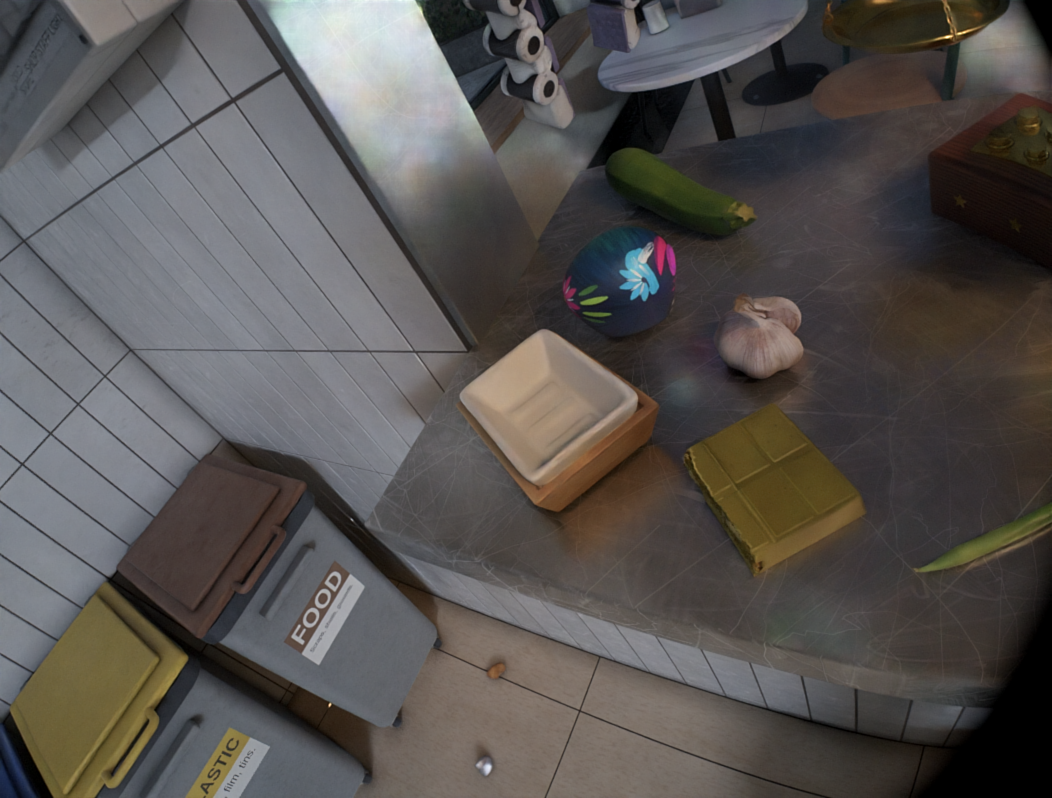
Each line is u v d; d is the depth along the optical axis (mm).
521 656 1268
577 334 490
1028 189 292
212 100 480
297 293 656
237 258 665
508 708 1192
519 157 2322
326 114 425
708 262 474
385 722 1202
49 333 1081
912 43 304
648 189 532
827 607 251
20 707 918
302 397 895
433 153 505
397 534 425
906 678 215
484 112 2503
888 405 305
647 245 406
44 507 1062
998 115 347
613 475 369
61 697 888
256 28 400
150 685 832
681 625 285
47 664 976
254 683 1391
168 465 1257
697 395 381
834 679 248
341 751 1133
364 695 1151
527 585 356
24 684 983
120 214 737
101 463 1149
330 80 422
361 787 1203
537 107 270
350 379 758
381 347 652
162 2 383
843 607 247
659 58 1539
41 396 1067
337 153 456
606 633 1039
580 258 433
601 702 1110
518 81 257
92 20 348
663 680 1084
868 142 479
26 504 1037
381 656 1190
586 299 419
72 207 807
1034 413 254
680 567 303
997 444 256
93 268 949
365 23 448
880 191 428
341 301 620
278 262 625
